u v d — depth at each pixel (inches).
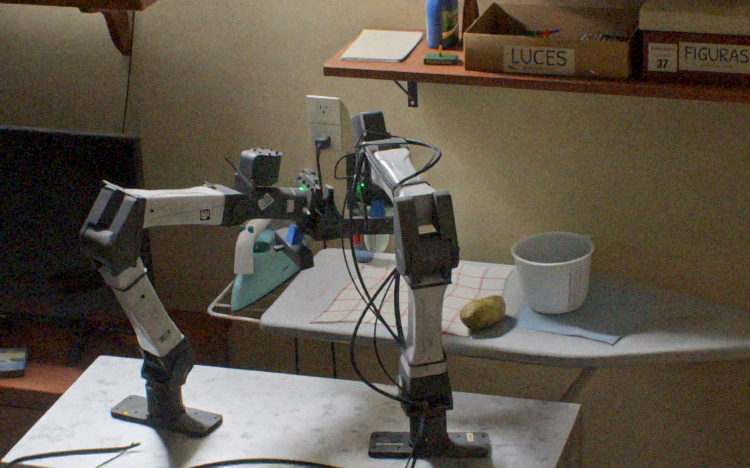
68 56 157.57
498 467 123.87
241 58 152.31
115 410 132.75
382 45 142.27
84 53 156.95
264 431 129.78
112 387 136.80
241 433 129.68
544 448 125.83
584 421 155.05
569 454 128.35
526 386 155.55
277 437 128.92
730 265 145.42
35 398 149.46
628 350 133.16
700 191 143.85
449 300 141.98
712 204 143.95
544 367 154.30
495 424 129.11
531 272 136.80
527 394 155.82
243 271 143.53
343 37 148.61
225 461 125.79
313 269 148.38
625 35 139.67
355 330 120.76
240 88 153.42
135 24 154.29
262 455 126.79
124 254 123.46
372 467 124.65
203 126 155.95
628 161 144.82
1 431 152.67
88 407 134.18
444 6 139.94
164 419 130.68
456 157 149.48
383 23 147.02
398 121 149.91
